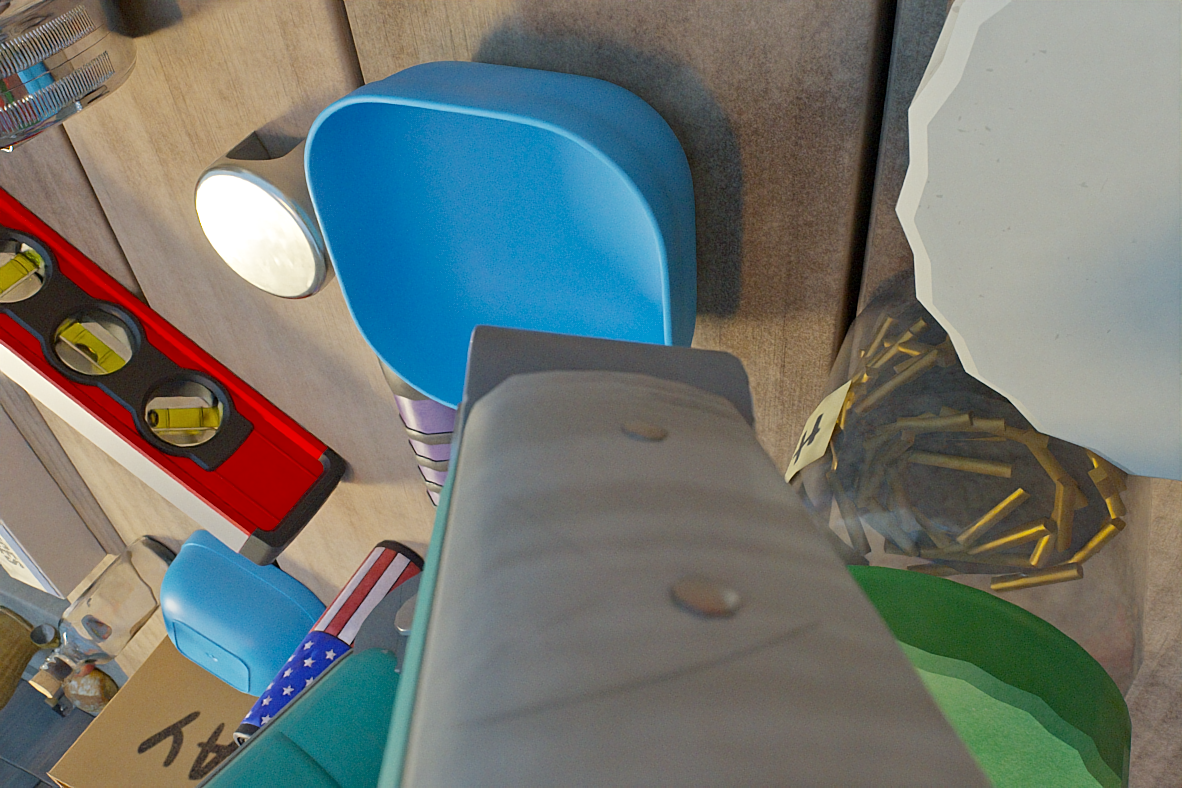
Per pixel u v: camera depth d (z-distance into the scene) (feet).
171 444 1.256
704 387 0.189
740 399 0.188
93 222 1.242
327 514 1.503
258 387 1.337
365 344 1.161
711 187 0.801
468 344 0.947
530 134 0.823
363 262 0.868
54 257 1.282
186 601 1.674
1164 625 0.906
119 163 1.133
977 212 0.312
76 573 2.021
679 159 0.714
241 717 2.035
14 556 1.951
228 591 1.682
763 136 0.750
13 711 10.244
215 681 2.107
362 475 1.375
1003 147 0.294
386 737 0.274
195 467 1.261
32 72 0.799
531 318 0.948
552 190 0.855
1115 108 0.272
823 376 0.885
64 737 9.972
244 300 1.210
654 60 0.747
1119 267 0.303
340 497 1.448
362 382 1.218
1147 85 0.264
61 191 1.227
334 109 0.717
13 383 1.705
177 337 1.318
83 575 2.038
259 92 0.955
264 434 1.330
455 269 0.949
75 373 1.228
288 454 1.334
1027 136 0.289
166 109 1.033
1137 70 0.263
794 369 0.894
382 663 0.290
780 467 0.991
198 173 1.081
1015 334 0.336
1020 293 0.324
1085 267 0.308
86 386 1.234
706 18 0.707
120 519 1.915
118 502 1.858
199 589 1.677
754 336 0.889
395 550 1.450
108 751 1.988
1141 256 0.297
